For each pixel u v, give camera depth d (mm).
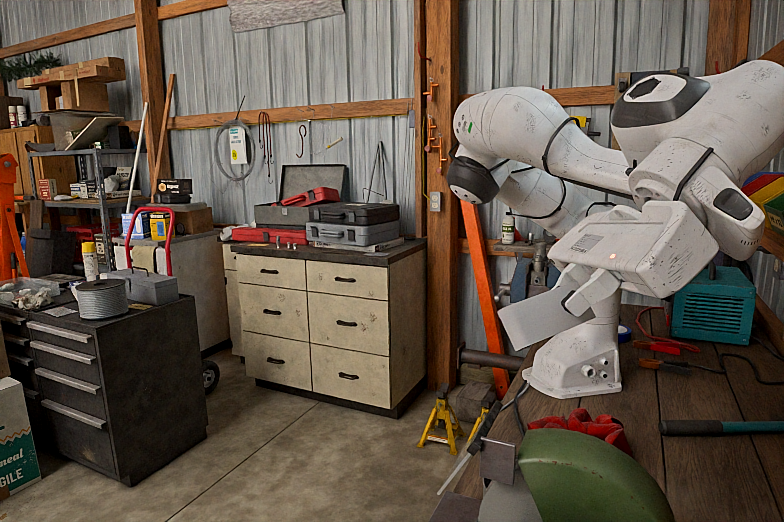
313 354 2724
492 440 411
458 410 2626
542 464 398
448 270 2793
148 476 2183
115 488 2097
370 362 2567
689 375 1095
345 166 3121
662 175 447
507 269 2824
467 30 2671
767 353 1205
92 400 2013
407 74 2867
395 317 2539
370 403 2616
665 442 845
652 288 386
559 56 2494
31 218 3854
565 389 1033
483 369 2963
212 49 3461
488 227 2827
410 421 2636
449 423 2367
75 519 1902
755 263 1696
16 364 2257
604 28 2379
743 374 1094
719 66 2170
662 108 493
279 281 2734
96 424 1988
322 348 2689
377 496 2047
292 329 2757
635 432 880
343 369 2652
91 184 3604
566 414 951
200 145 3679
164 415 2236
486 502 448
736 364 1148
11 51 4480
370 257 2420
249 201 3565
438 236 2781
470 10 2643
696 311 1277
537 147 707
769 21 1676
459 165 876
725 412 935
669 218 396
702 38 2208
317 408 2790
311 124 3237
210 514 1944
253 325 2883
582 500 389
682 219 382
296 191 3277
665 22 2263
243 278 2848
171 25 3601
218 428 2587
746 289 1216
